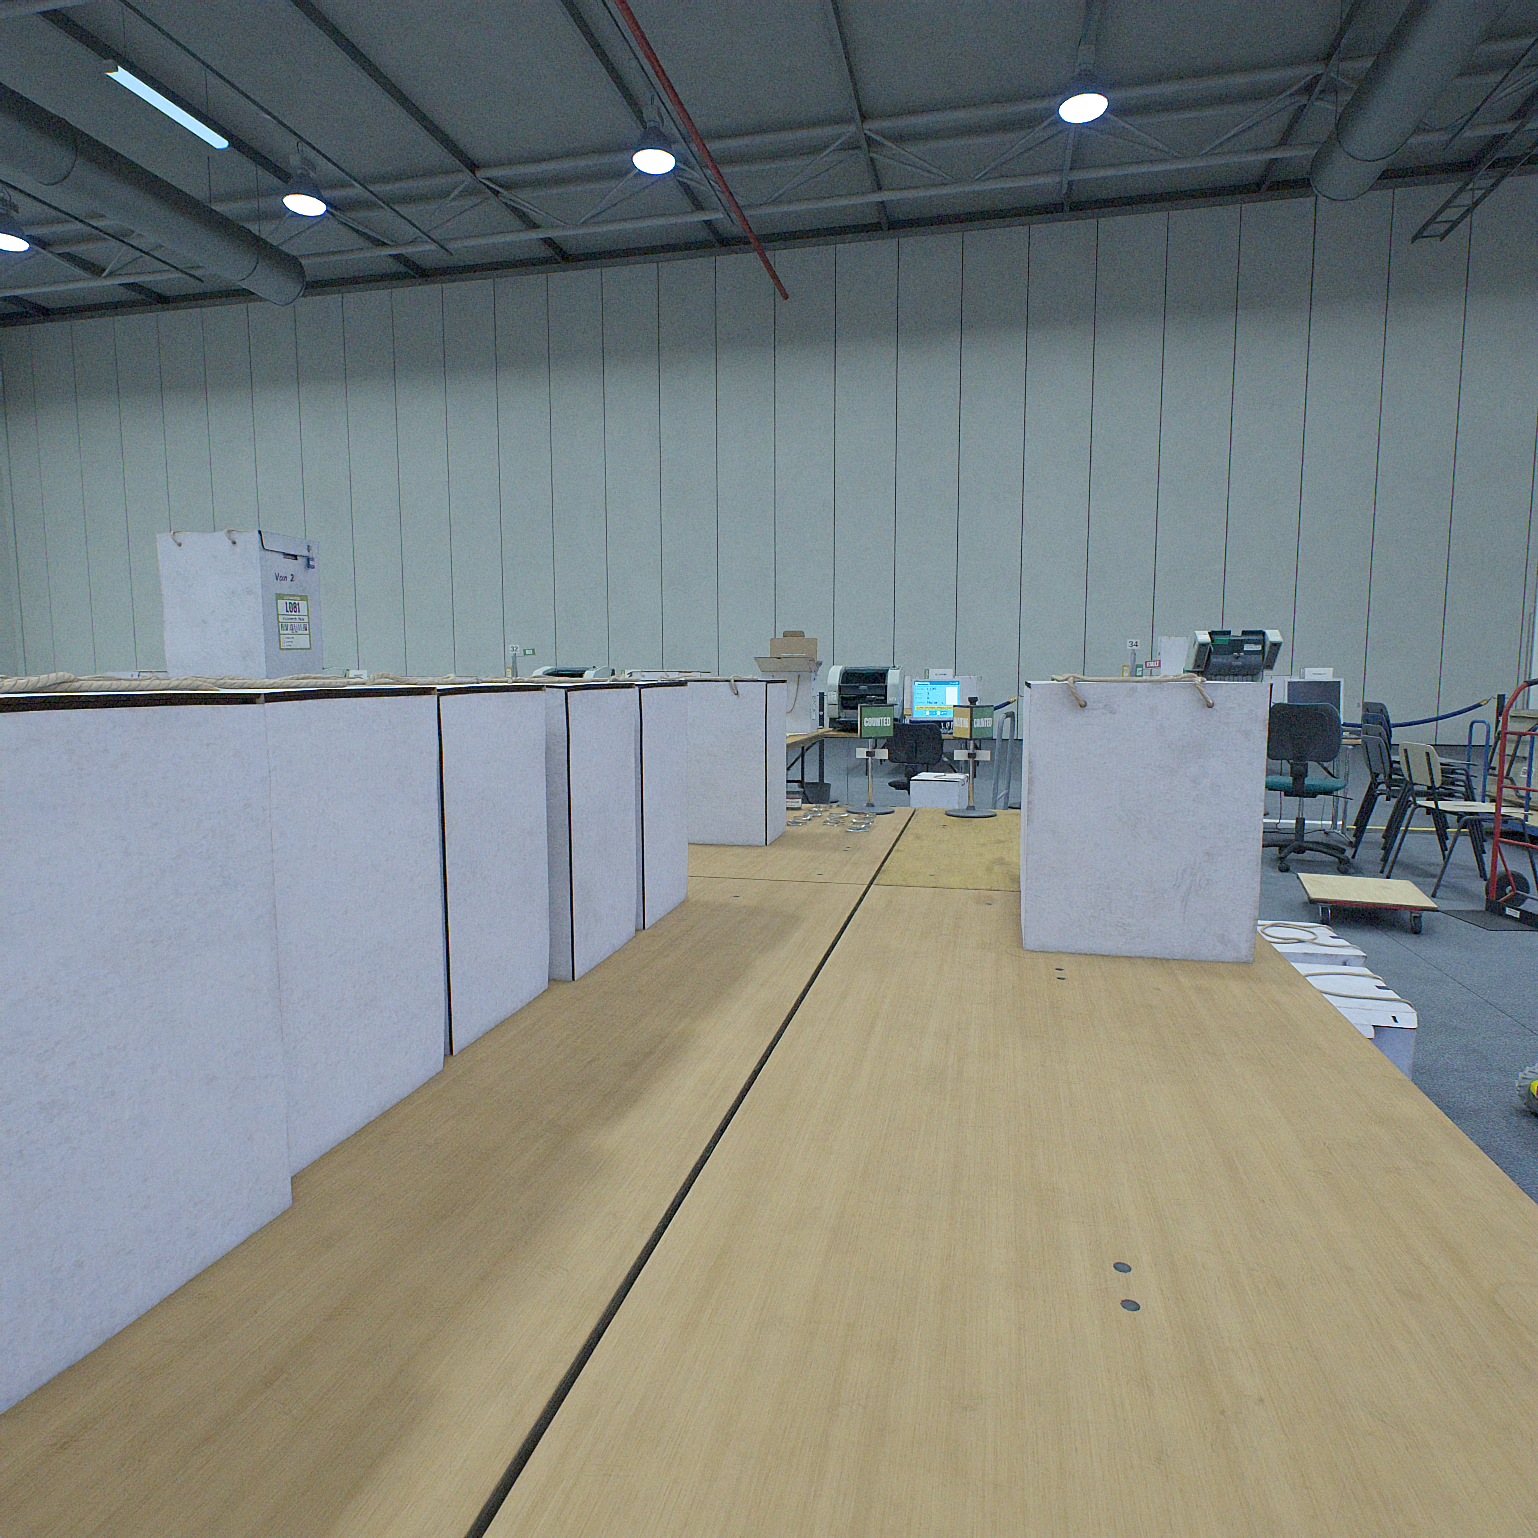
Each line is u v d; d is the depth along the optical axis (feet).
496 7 37.642
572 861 4.470
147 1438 1.814
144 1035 2.145
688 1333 2.102
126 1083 2.105
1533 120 40.063
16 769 1.858
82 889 1.997
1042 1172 2.781
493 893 3.893
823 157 45.942
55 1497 1.684
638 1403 1.900
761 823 8.094
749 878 6.814
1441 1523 1.630
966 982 4.502
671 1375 1.976
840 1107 3.201
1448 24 29.807
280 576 9.276
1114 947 4.927
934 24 38.648
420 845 3.326
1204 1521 1.634
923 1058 3.610
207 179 50.661
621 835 5.045
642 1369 1.993
